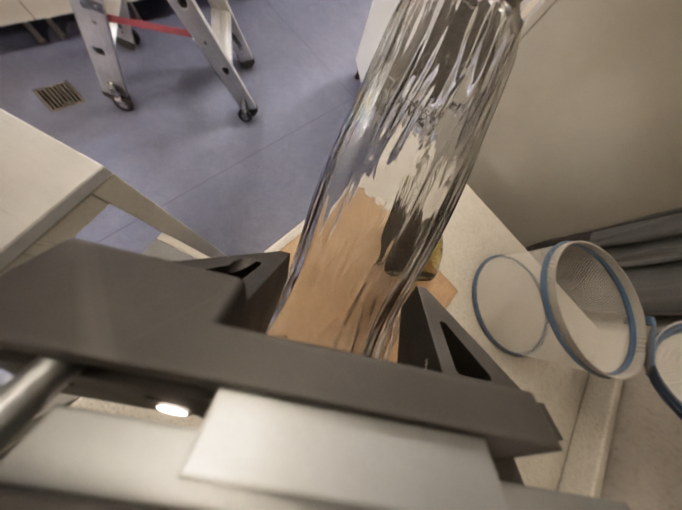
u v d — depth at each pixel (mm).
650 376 260
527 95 533
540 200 660
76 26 1159
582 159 536
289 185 1271
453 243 363
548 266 260
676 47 367
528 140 588
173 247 805
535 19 452
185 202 1086
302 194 1279
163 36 1290
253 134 1290
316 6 1745
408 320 88
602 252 289
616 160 497
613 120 464
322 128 1446
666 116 416
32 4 959
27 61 1049
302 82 1500
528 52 487
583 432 324
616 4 380
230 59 1042
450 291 331
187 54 1304
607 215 571
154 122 1144
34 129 228
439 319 76
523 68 508
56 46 1104
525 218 726
